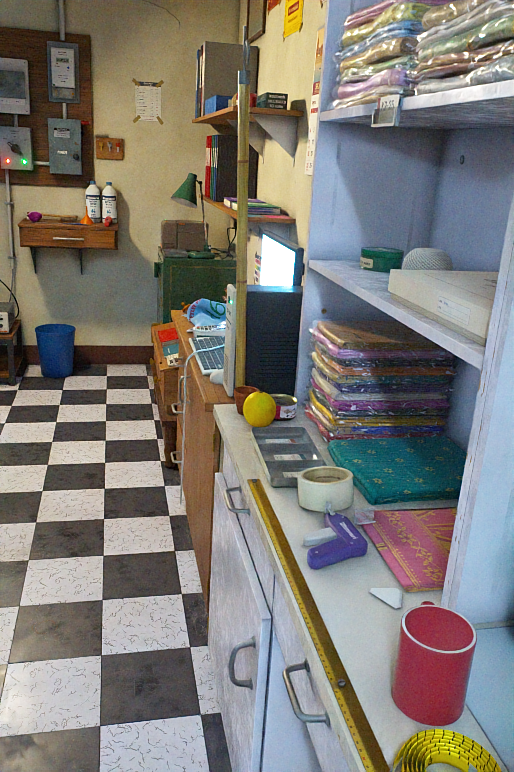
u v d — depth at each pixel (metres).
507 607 0.897
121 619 2.037
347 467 1.268
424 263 1.209
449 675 0.704
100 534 2.477
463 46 0.881
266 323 1.730
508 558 0.870
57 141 3.832
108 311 4.306
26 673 1.807
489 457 0.811
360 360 1.384
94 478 2.891
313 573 0.983
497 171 1.293
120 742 1.615
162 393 3.036
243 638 1.325
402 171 1.507
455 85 0.901
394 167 1.501
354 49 1.268
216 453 1.812
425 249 1.253
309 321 1.580
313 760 1.277
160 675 1.829
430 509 1.172
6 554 2.322
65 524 2.528
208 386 1.866
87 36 3.760
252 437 1.413
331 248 1.533
